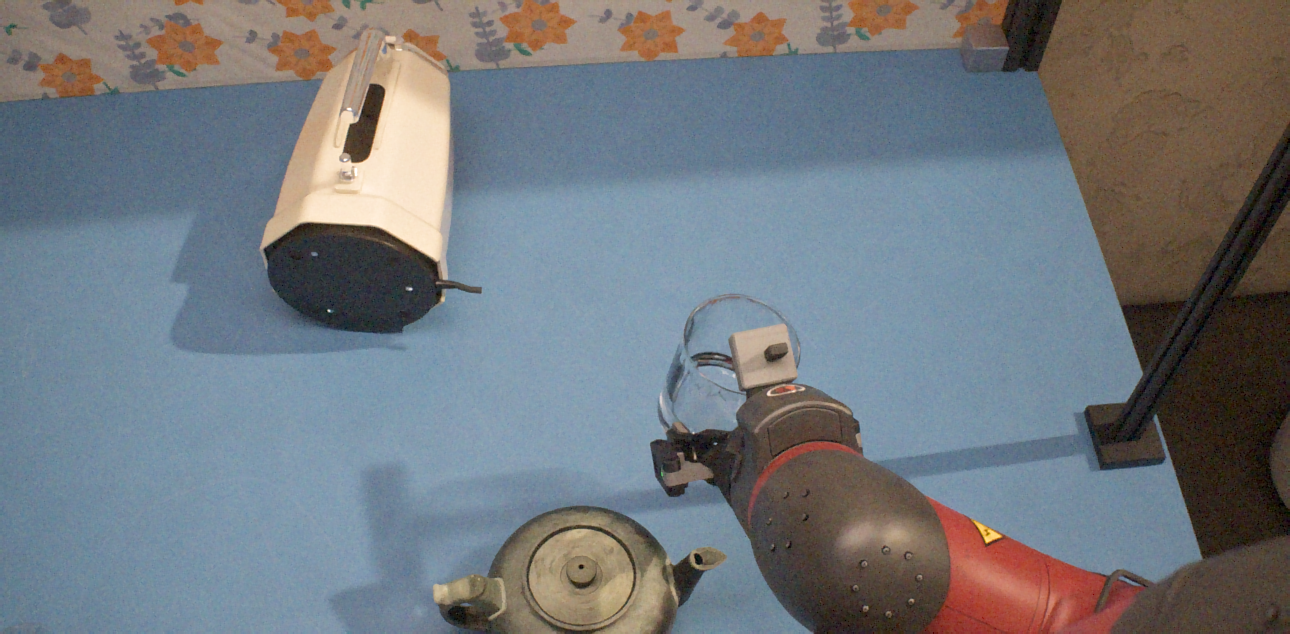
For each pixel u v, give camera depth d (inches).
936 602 27.54
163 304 50.22
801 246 52.27
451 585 40.91
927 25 57.22
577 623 40.46
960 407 48.41
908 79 57.32
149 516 45.40
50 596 43.66
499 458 46.95
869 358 49.50
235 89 56.30
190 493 45.92
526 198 53.31
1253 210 37.06
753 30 56.66
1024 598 28.28
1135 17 64.25
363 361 49.02
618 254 51.89
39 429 47.14
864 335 50.05
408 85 48.89
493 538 45.28
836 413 31.86
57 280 50.74
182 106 55.73
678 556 45.04
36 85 55.27
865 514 27.48
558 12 54.92
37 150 54.31
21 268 51.02
